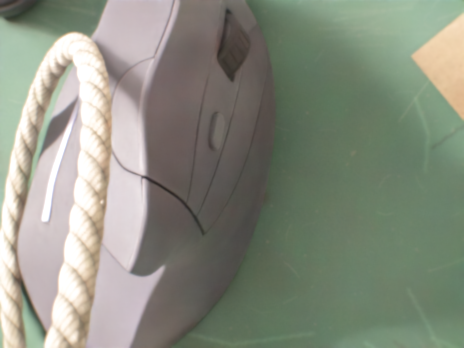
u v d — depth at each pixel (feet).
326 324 0.910
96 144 0.597
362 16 0.918
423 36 0.918
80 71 0.668
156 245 0.676
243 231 0.839
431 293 0.912
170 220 0.686
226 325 0.909
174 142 0.699
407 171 0.915
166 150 0.691
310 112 0.915
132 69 0.710
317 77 0.916
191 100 0.719
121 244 0.670
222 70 0.757
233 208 0.790
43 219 0.872
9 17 0.914
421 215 0.914
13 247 0.891
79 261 0.517
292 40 0.917
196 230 0.744
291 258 0.911
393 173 0.915
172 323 0.844
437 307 0.912
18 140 0.872
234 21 0.781
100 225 0.549
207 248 0.790
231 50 0.763
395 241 0.913
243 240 0.849
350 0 0.918
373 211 0.913
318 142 0.914
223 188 0.758
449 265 0.913
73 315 0.483
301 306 0.910
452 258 0.913
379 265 0.912
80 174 0.582
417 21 0.919
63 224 0.864
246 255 0.911
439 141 0.916
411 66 0.917
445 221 0.914
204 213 0.741
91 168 0.580
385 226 0.913
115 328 0.849
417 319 0.911
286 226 0.912
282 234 0.912
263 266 0.911
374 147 0.915
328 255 0.912
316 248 0.912
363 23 0.918
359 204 0.913
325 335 0.910
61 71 0.804
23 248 0.880
